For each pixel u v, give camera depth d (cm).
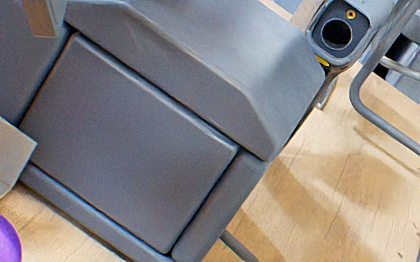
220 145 50.0
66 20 48.7
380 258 74.2
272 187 72.6
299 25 93.7
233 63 50.7
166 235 51.8
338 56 66.8
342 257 70.4
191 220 52.0
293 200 73.1
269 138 49.7
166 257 52.5
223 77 49.0
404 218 83.6
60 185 51.6
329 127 90.3
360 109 89.9
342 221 75.4
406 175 92.6
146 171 50.8
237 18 57.0
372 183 85.6
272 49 56.4
